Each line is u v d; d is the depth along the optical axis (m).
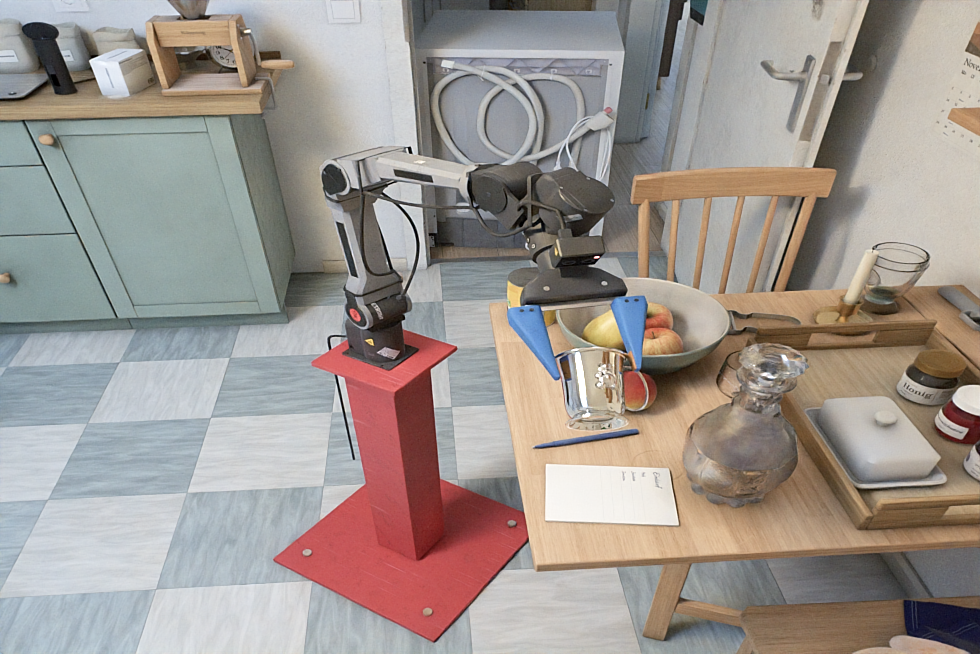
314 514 1.816
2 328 2.441
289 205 2.581
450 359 2.334
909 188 1.540
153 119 1.911
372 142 2.435
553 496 0.965
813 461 1.019
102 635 1.549
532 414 1.104
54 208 2.074
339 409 2.139
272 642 1.533
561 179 0.774
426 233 2.713
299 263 2.758
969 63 1.332
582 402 0.730
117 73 1.874
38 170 1.991
